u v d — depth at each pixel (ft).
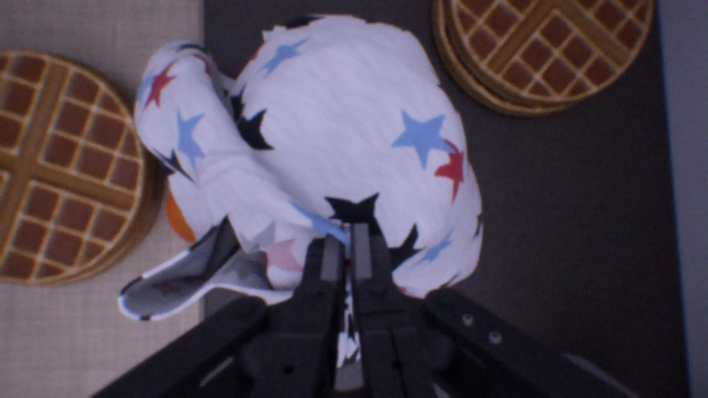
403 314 0.316
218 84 0.791
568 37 0.996
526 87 0.990
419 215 0.535
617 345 1.157
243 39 1.056
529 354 0.275
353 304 0.383
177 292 0.815
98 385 1.034
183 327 1.049
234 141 0.487
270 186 0.449
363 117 0.525
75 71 0.896
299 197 0.516
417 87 0.544
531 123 1.124
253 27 1.057
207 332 0.304
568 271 1.141
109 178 0.905
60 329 1.024
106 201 0.913
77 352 1.029
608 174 1.145
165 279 0.829
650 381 1.168
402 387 0.234
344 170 0.524
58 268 0.905
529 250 1.130
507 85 0.986
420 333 0.326
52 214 0.899
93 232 0.907
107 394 0.254
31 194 0.896
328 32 0.581
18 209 0.892
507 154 1.120
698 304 1.119
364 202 0.527
